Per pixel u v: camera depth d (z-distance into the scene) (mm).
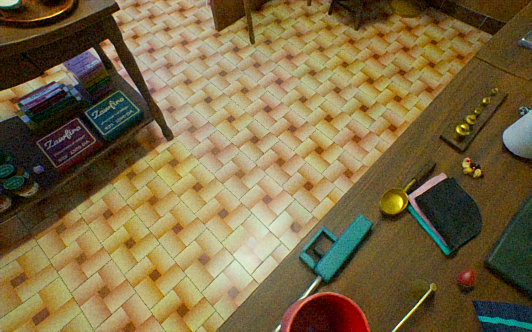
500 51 728
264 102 1803
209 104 1796
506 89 672
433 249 506
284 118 1748
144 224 1453
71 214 1473
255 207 1491
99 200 1508
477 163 583
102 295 1299
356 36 2076
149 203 1501
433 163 565
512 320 454
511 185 561
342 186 1544
